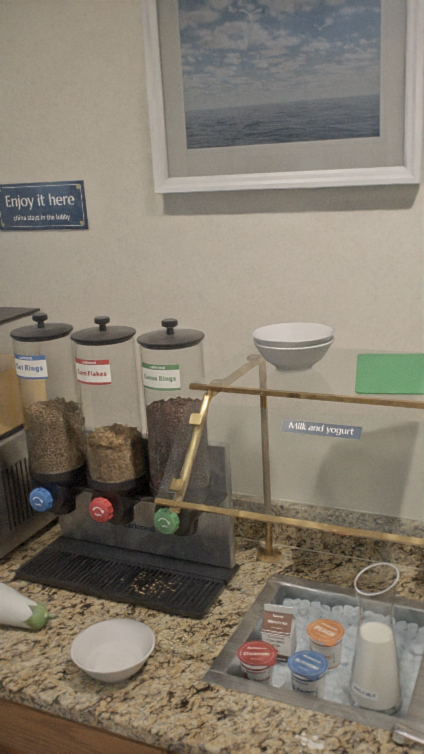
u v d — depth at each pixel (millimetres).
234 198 1547
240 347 1641
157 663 1330
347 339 1532
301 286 1541
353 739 1132
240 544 1724
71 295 1791
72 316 1808
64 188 1708
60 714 1255
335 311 1526
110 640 1360
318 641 1330
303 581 1555
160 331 1434
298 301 1553
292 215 1506
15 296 1864
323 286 1521
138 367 1770
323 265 1508
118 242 1694
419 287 1441
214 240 1593
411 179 1359
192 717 1196
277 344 1283
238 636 1388
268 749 1122
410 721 1158
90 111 1629
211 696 1240
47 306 1831
